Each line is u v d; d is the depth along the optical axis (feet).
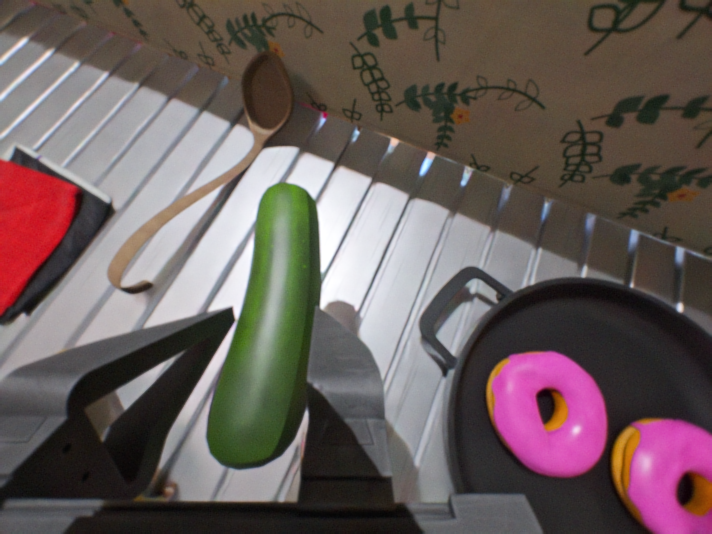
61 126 1.244
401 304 0.999
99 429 0.869
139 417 0.312
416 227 1.092
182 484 0.828
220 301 0.996
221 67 1.294
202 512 0.171
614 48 0.649
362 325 0.975
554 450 0.737
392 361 0.976
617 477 0.786
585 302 0.964
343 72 1.030
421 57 0.858
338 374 0.226
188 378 0.357
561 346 0.938
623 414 0.877
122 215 1.095
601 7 0.600
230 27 1.069
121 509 0.174
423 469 0.846
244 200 1.121
